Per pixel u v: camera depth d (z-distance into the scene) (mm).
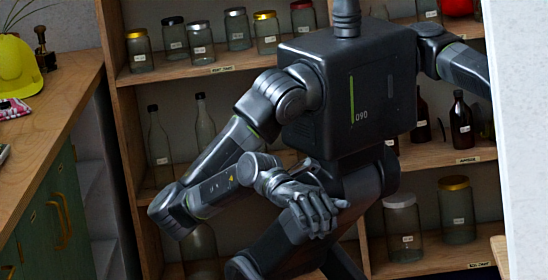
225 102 4930
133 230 4929
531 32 2100
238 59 4578
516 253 2193
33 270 3449
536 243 2188
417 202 5008
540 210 2173
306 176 3324
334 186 3310
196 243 5070
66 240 3698
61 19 4888
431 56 3317
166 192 3067
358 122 3236
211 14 4849
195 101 4931
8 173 3546
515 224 2180
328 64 3136
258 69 4896
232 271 3629
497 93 2147
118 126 4585
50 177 3766
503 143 2155
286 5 4834
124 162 4616
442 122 4929
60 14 4884
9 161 3652
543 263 2196
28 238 3443
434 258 4764
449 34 3353
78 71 4566
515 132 2141
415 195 5002
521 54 2109
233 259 3618
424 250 4847
